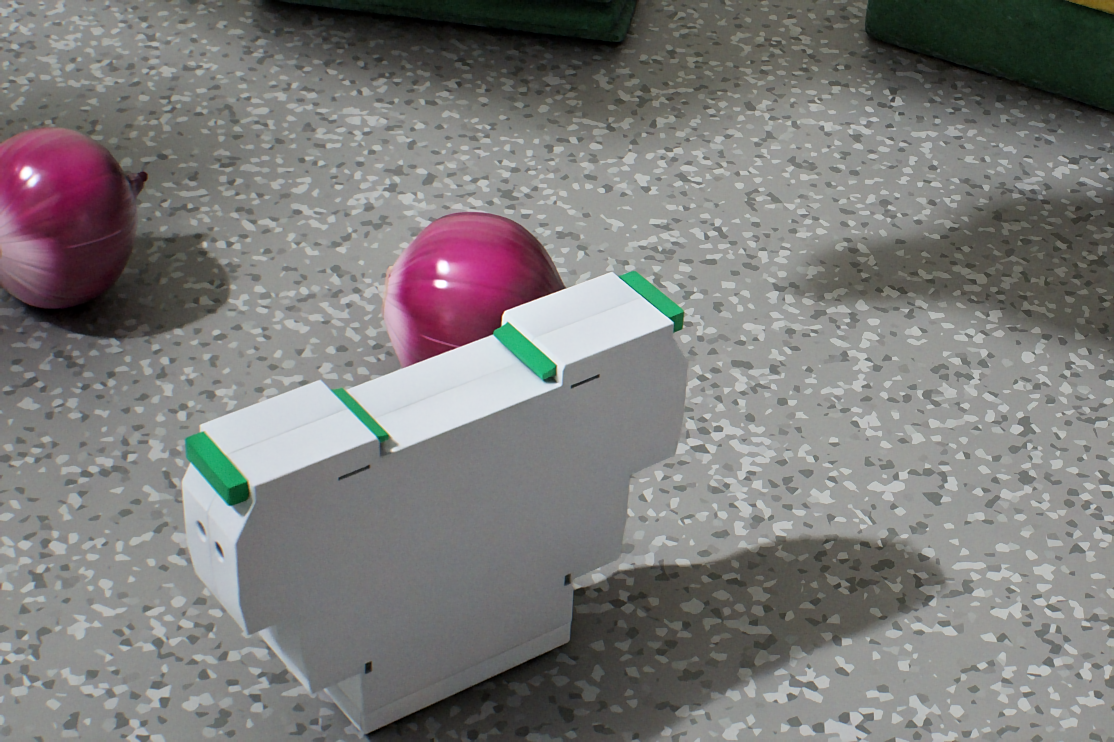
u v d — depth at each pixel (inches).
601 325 15.78
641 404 16.11
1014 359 20.56
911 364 20.29
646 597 17.42
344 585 14.91
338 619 15.03
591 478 16.12
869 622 17.55
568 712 16.32
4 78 22.10
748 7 25.18
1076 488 19.20
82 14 23.31
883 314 20.85
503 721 16.15
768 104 23.56
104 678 15.83
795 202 22.14
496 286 18.15
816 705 16.74
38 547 16.80
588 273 20.74
